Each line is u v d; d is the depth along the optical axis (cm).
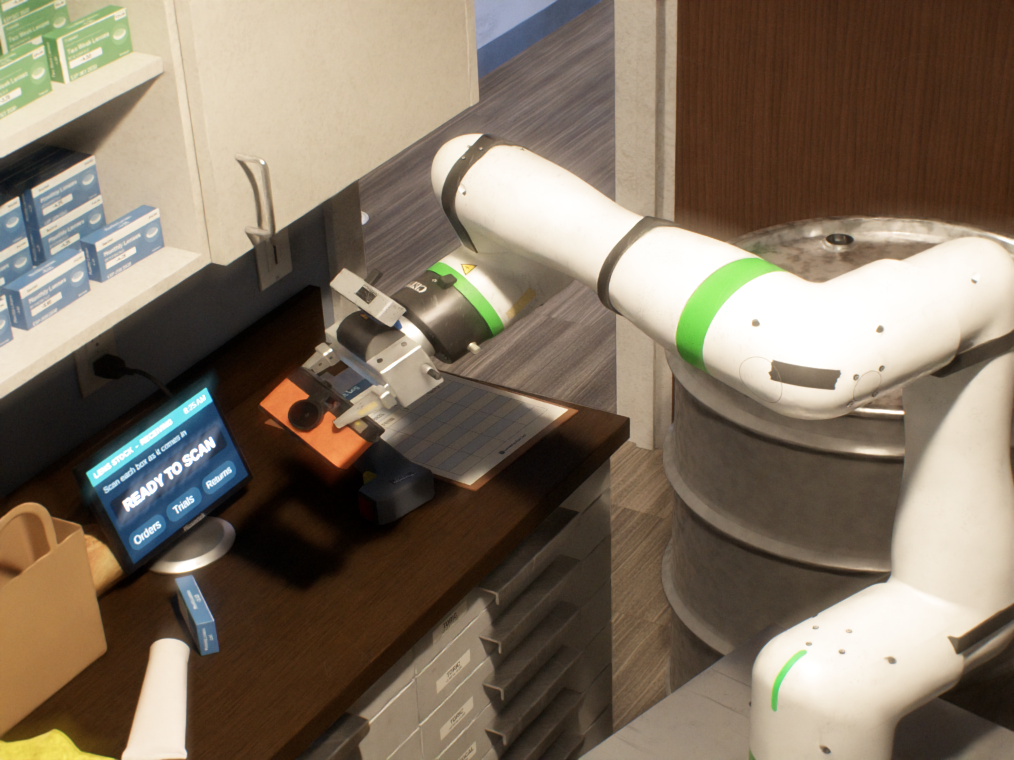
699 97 369.5
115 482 238.6
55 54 198.5
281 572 246.8
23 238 212.2
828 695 198.2
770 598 317.8
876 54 346.8
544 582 268.4
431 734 256.2
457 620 252.8
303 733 223.3
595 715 301.7
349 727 232.7
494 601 260.4
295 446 270.3
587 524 278.3
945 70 342.0
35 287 204.8
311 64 222.2
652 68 375.6
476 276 215.4
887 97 350.3
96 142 217.0
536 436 270.2
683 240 191.9
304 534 253.3
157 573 247.3
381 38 232.3
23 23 202.9
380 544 251.1
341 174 233.6
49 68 200.1
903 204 360.4
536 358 461.5
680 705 229.7
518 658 268.2
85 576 226.7
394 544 251.0
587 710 298.4
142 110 211.2
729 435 306.1
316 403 214.3
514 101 583.0
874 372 181.4
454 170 207.6
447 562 247.5
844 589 310.4
